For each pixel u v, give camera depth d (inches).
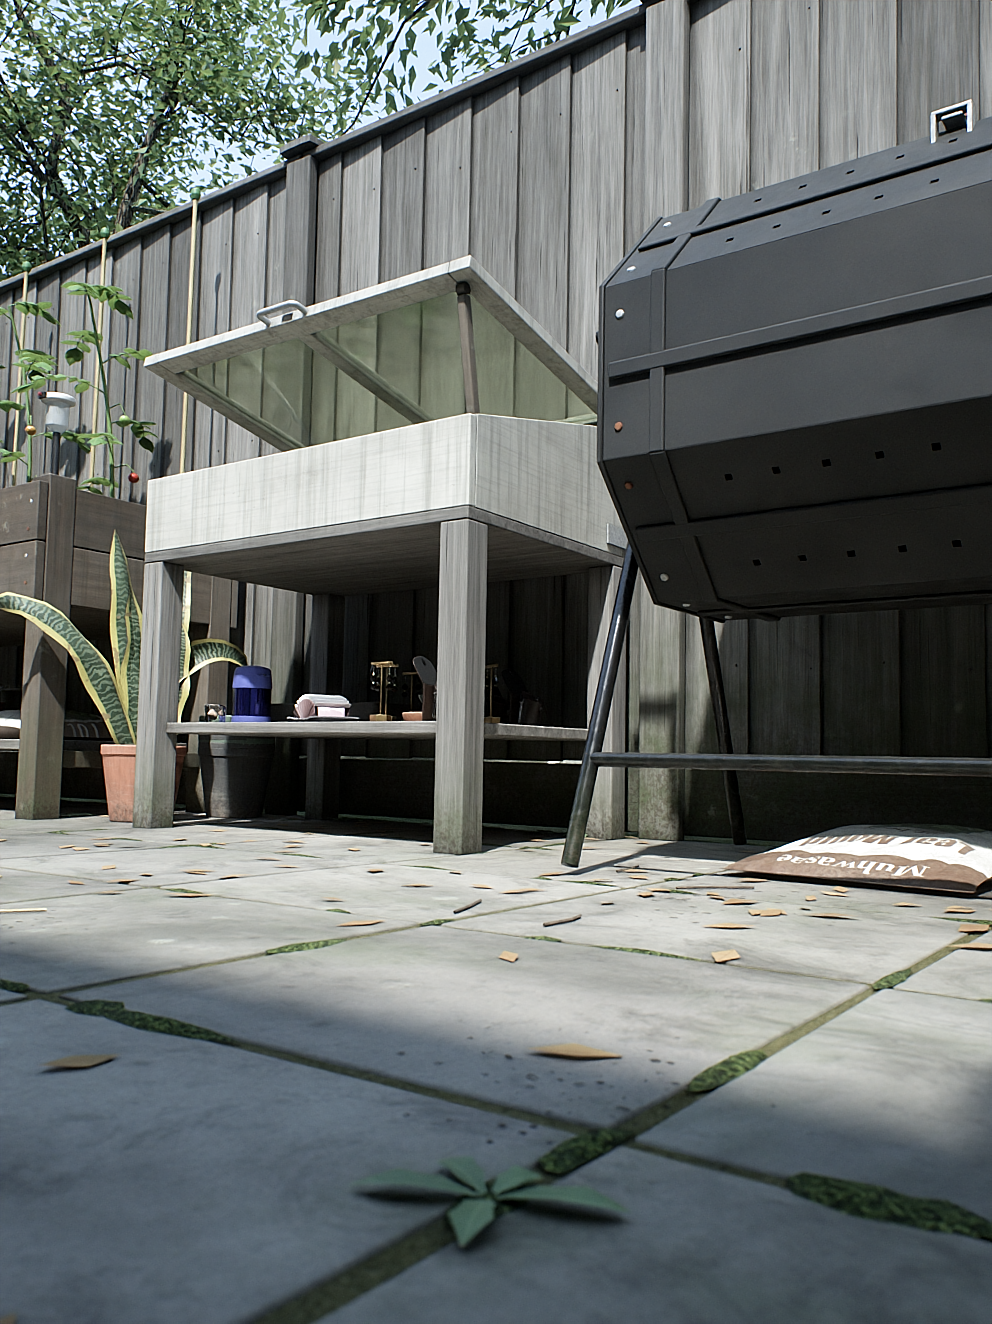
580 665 92.76
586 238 95.84
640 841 81.89
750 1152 17.39
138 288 133.46
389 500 74.91
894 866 55.80
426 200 107.45
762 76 87.26
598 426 59.28
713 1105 19.70
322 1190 15.53
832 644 80.32
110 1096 19.61
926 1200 15.61
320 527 78.79
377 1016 25.82
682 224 63.31
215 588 113.52
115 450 134.19
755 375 54.32
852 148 82.34
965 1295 12.91
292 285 115.25
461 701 69.91
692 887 52.78
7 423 149.12
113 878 52.68
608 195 94.64
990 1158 17.42
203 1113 18.76
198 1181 15.79
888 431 50.93
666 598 63.74
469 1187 15.73
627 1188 15.82
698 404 56.03
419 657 76.66
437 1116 18.80
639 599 89.94
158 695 88.32
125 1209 14.80
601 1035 24.44
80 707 134.17
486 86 103.23
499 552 82.45
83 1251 13.55
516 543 78.88
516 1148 17.33
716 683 74.48
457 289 73.08
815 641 80.70
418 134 108.26
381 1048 23.00
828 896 51.22
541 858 67.63
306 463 79.99
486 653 98.54
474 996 28.17
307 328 81.65
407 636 104.03
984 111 77.16
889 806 76.75
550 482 79.28
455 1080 20.82
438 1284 12.86
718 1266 13.47
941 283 49.42
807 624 81.20
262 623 116.44
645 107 91.42
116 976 29.91
